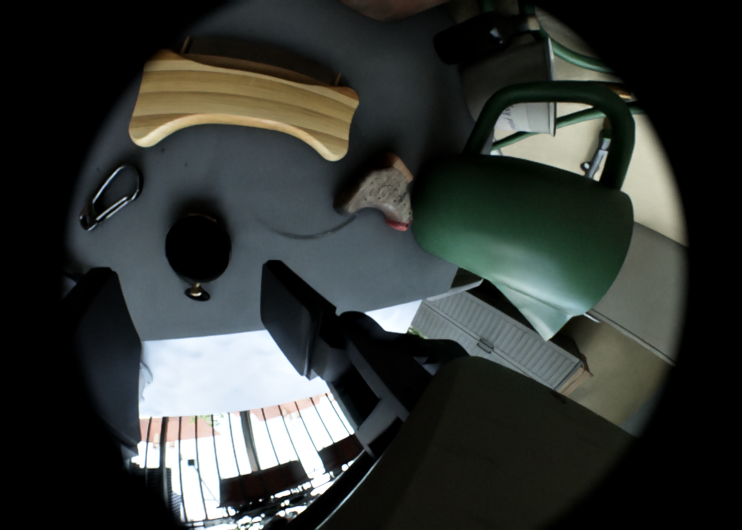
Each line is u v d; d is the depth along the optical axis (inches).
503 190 3.32
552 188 2.44
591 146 4.96
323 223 4.46
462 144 6.21
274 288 2.05
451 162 4.64
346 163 4.01
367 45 2.22
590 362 24.73
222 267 2.90
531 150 10.75
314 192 3.92
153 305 2.15
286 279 1.97
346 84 2.77
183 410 8.01
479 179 3.79
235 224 3.07
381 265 6.51
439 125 5.00
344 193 4.00
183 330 2.89
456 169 4.39
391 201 4.51
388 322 21.86
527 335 34.88
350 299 6.32
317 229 4.43
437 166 4.97
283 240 3.99
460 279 22.46
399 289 7.90
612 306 9.68
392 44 2.42
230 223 2.99
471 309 49.90
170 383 6.92
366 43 2.17
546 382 28.01
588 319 27.69
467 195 4.10
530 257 3.20
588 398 21.74
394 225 5.24
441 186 4.74
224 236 2.74
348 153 3.89
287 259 4.27
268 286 2.18
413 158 5.13
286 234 3.97
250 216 3.23
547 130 3.66
